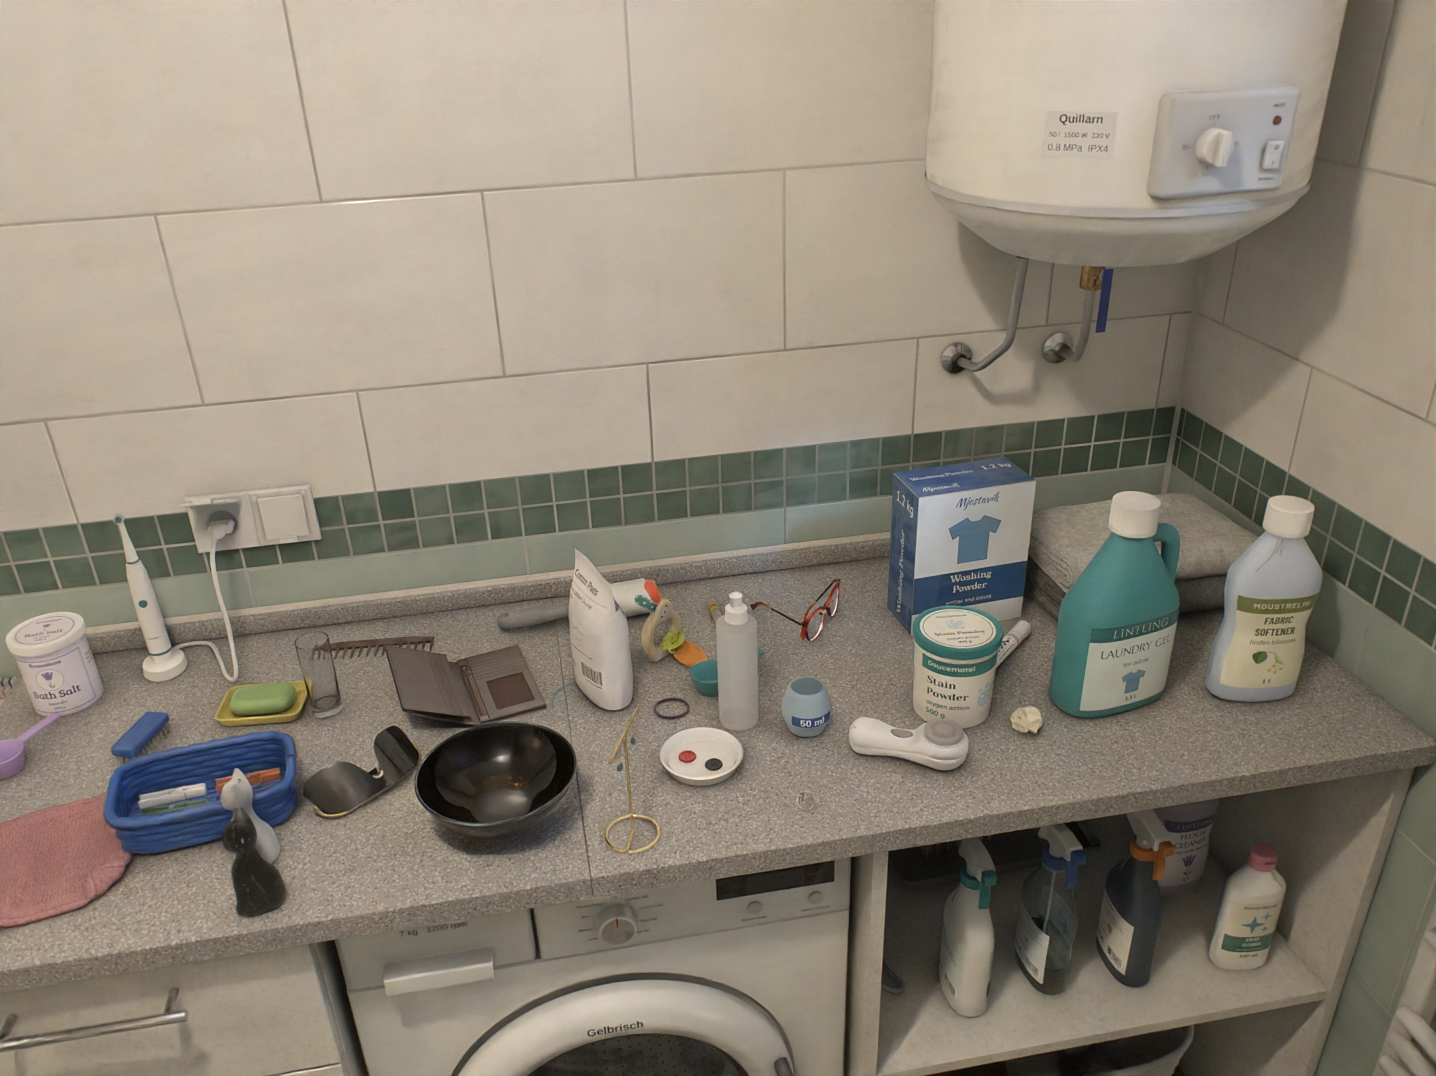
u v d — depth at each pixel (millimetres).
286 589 1657
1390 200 1318
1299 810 1579
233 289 1453
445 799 1268
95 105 1332
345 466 1588
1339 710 1401
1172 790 1292
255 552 1622
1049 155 1173
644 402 1624
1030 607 1645
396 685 1439
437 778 1281
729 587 1731
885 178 1538
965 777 1316
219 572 1626
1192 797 1303
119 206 1385
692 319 1580
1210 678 1435
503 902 1190
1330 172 1406
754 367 1629
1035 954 1558
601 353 1579
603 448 1645
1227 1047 1828
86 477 1530
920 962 1633
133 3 1292
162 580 1616
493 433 1604
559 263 1512
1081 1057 1975
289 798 1288
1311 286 1463
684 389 1625
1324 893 1547
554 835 1256
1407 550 1355
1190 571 1561
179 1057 1237
